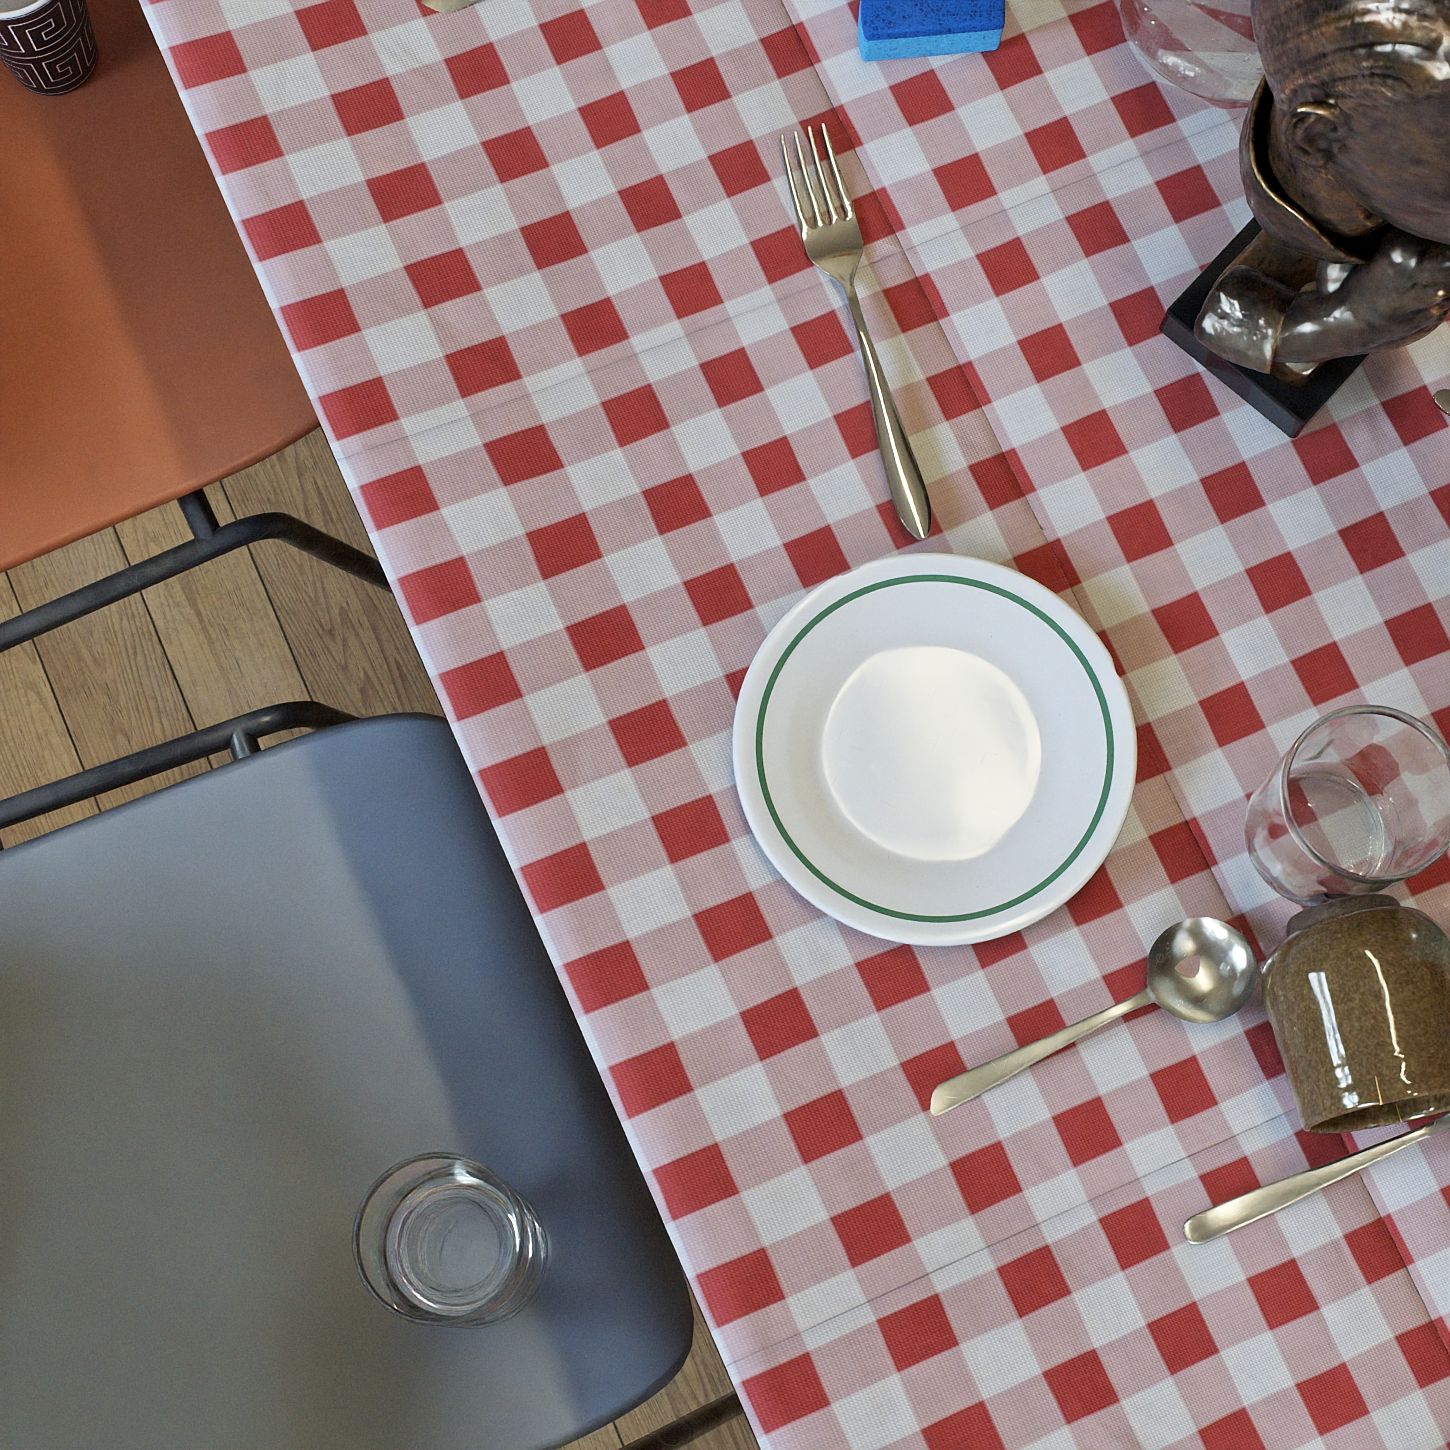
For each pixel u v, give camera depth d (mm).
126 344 1430
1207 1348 1033
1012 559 1112
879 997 1062
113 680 1837
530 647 1086
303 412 1419
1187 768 1091
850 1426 1011
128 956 1349
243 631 1847
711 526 1111
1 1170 1325
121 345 1430
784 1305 1021
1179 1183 1049
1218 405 1131
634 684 1088
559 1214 1318
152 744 1826
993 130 1161
